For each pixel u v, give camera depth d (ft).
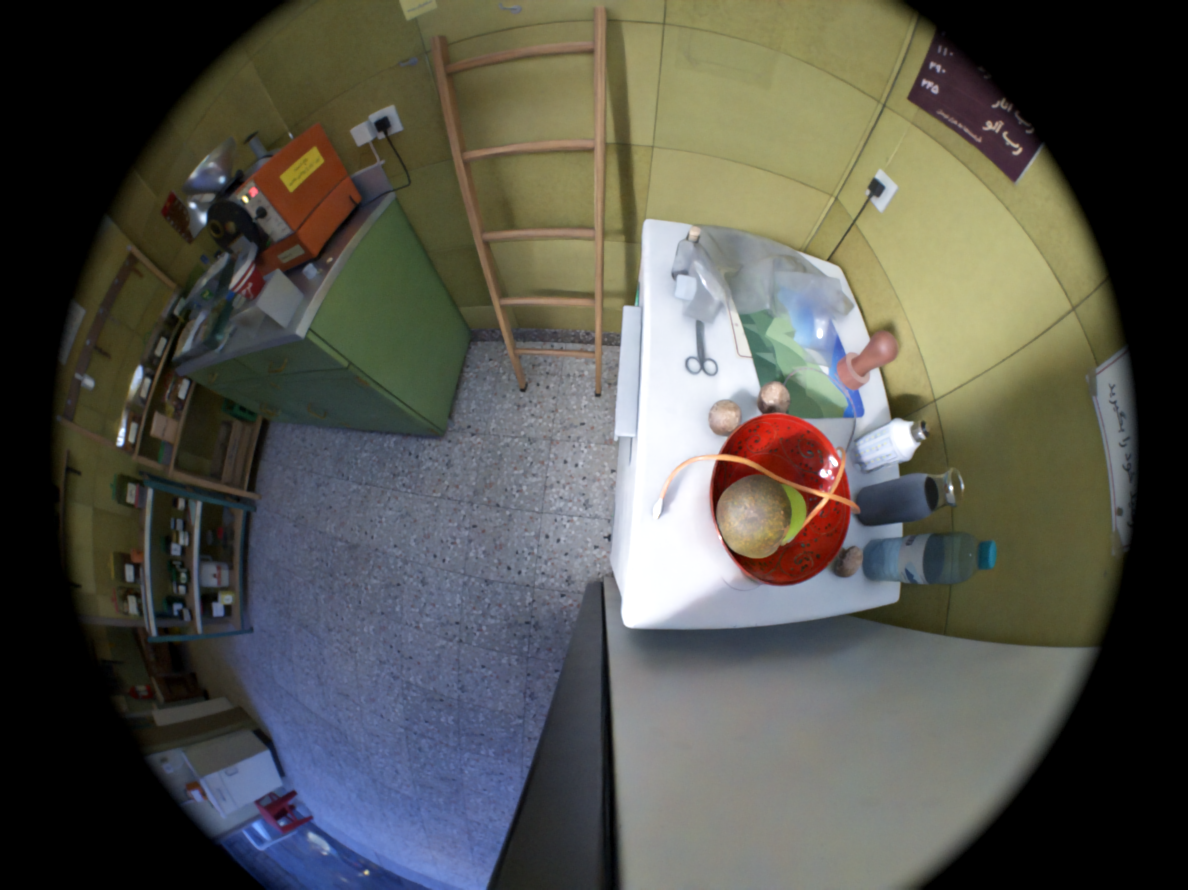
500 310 2.997
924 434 0.768
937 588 0.845
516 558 3.774
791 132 1.159
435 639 3.464
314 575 3.655
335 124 0.962
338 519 3.918
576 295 3.546
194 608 1.825
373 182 1.699
